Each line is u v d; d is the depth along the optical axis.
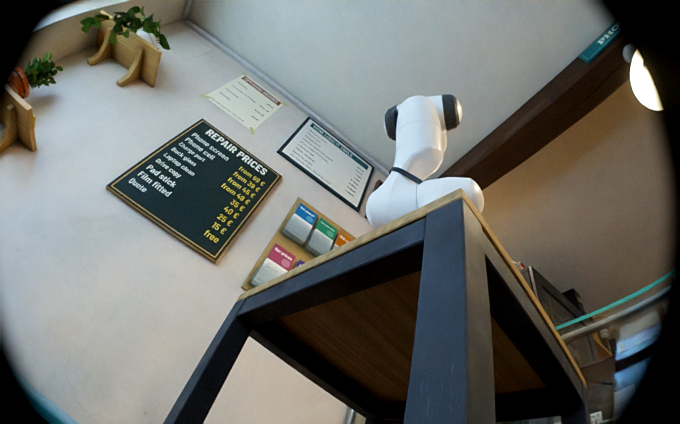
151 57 1.241
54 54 1.092
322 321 0.446
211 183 1.221
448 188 0.610
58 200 0.876
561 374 0.312
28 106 0.774
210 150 1.312
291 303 0.375
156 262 0.957
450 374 0.148
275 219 1.324
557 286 2.251
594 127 1.502
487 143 1.673
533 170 1.769
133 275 0.896
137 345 0.803
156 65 1.261
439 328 0.174
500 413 0.413
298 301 0.368
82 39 1.189
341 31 1.614
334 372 0.527
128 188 1.015
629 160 1.528
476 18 1.385
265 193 1.350
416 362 0.169
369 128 1.926
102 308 0.801
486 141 1.697
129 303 0.849
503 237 2.131
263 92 1.803
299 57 1.770
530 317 0.274
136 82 1.310
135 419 0.704
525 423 0.607
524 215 1.973
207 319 0.950
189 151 1.247
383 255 0.278
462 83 1.599
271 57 1.817
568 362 0.337
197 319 0.933
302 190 1.519
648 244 1.780
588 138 1.548
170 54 1.542
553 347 0.303
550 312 1.512
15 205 0.788
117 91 1.225
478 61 1.506
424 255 0.233
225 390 0.864
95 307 0.792
